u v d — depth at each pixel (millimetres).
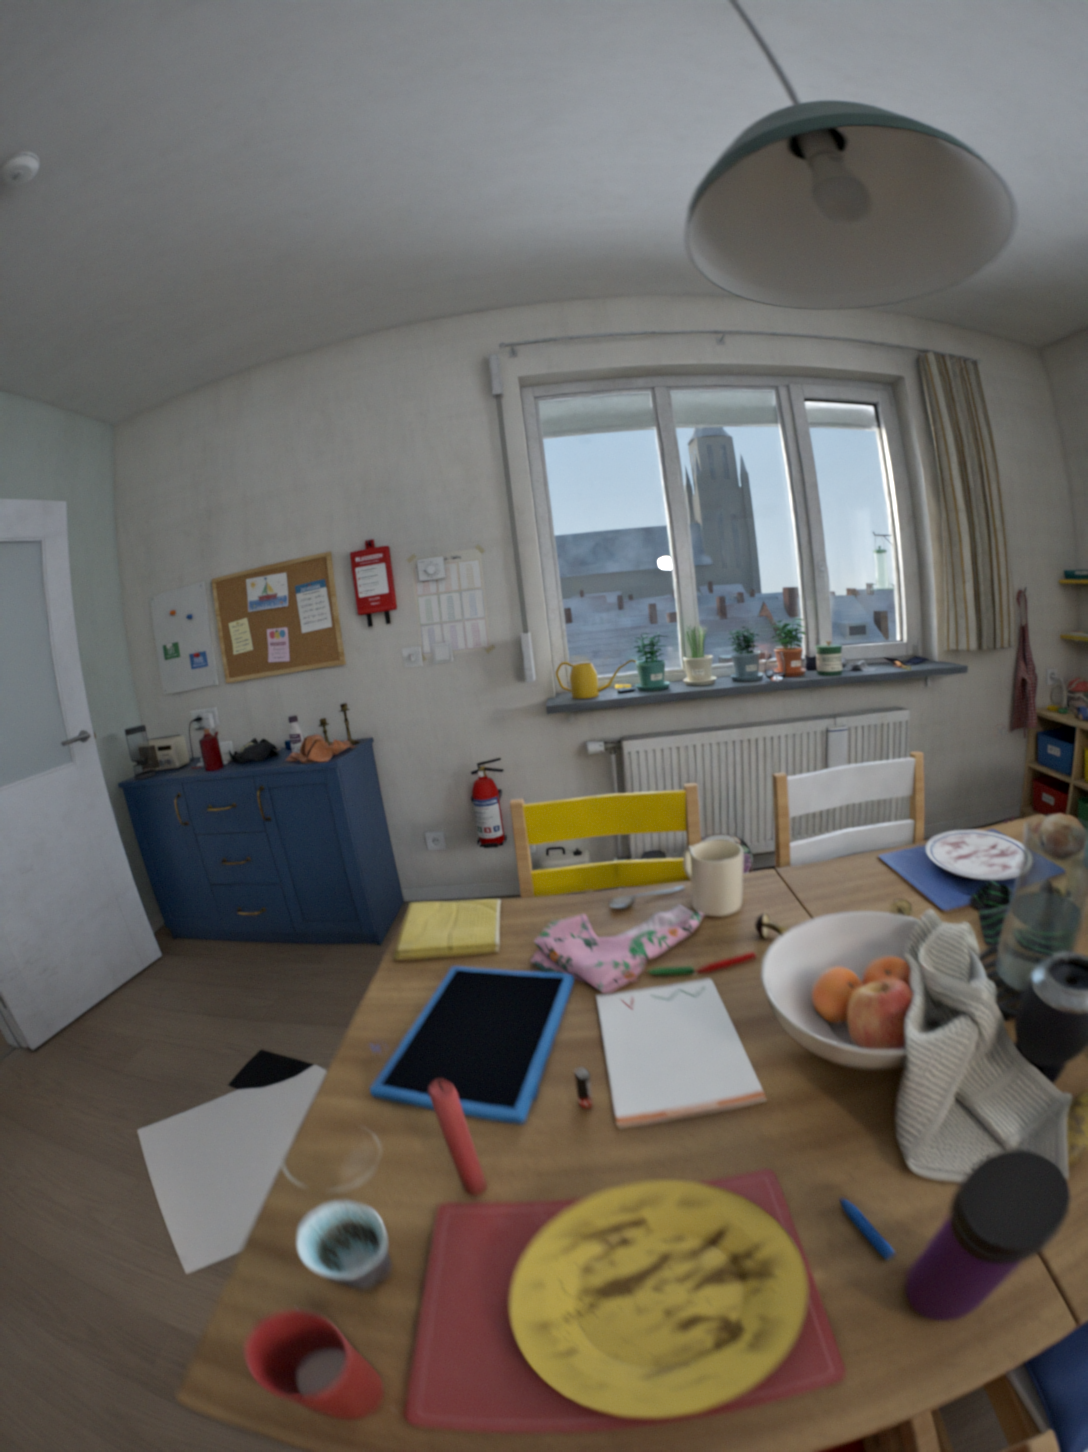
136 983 1845
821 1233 291
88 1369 320
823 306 500
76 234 784
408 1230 346
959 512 1932
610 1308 258
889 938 576
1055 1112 293
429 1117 483
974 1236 162
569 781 2388
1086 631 2068
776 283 491
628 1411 165
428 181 1101
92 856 1791
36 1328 347
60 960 1546
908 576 2230
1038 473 1967
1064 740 2195
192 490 2165
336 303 1697
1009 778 2309
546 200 1262
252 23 357
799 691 2269
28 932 1432
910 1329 177
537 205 1286
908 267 412
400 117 808
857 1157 353
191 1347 494
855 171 337
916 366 1913
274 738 2399
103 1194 831
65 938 1592
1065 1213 140
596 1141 438
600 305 1950
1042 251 1016
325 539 2206
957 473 1883
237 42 398
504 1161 423
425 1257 319
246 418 2091
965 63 351
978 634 2067
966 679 2218
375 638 2289
